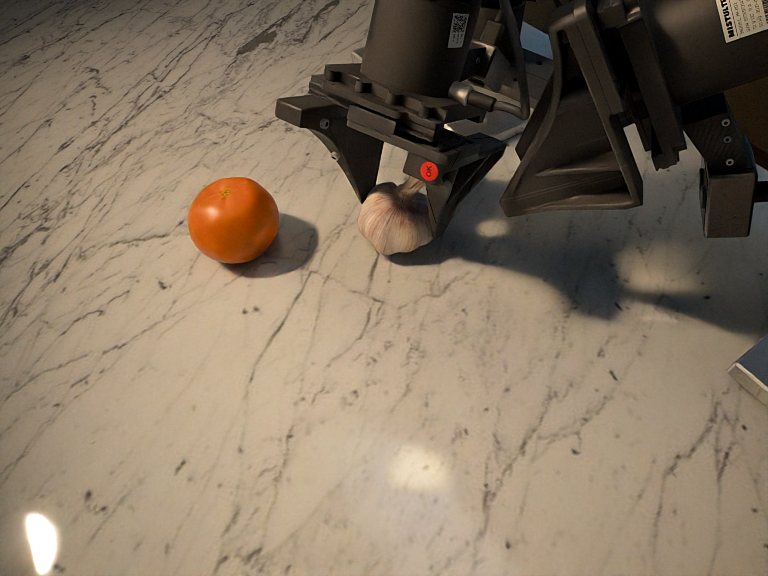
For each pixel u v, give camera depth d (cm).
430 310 37.2
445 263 39.8
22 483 30.0
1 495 29.6
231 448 31.3
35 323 36.9
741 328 35.9
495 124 48.0
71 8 67.4
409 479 30.1
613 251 40.3
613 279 38.6
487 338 35.7
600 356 34.7
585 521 28.5
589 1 22.7
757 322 36.2
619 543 27.7
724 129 27.0
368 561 27.5
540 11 198.3
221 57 58.6
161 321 36.9
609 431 31.6
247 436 31.7
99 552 27.8
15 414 32.7
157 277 39.3
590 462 30.5
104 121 51.6
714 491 29.3
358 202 43.9
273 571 27.2
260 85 54.9
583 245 40.7
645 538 27.9
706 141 27.7
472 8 28.2
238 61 58.0
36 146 49.4
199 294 38.3
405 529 28.4
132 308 37.6
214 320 36.9
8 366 34.8
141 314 37.3
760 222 42.0
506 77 50.9
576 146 27.8
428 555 27.6
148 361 35.0
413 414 32.5
